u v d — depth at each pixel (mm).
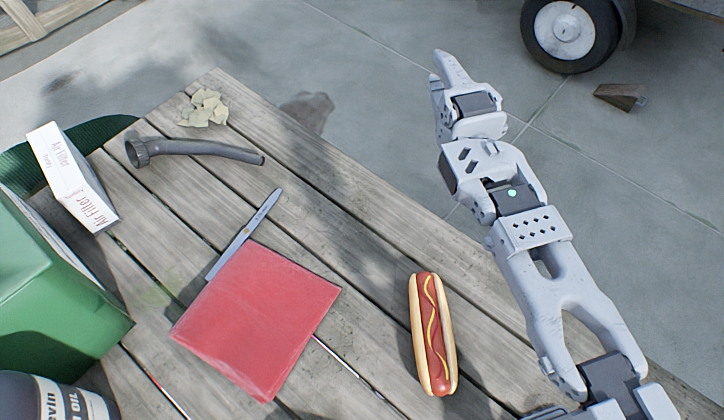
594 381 275
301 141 713
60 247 502
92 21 2082
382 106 1790
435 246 615
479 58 1937
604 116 1762
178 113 744
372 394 515
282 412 505
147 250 611
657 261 1433
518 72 1891
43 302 412
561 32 1737
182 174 678
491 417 502
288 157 696
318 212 643
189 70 1897
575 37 1723
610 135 1711
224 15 2093
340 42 1992
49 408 377
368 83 1858
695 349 1284
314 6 2127
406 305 571
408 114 1768
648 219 1516
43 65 1922
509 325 558
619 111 1777
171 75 1881
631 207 1541
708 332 1310
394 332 553
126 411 503
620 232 1489
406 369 530
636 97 1703
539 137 1704
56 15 1870
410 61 1931
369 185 668
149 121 740
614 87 1797
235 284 558
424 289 548
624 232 1489
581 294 306
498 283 587
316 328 555
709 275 1406
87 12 2120
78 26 2063
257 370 523
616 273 1412
